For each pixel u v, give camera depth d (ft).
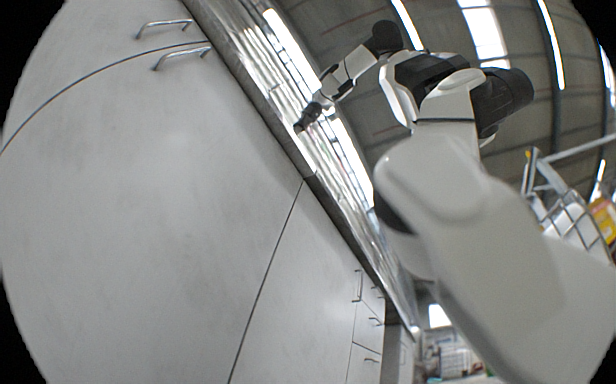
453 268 0.351
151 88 0.734
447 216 0.391
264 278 1.250
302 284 1.569
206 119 1.090
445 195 0.426
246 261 1.147
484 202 0.350
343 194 8.485
